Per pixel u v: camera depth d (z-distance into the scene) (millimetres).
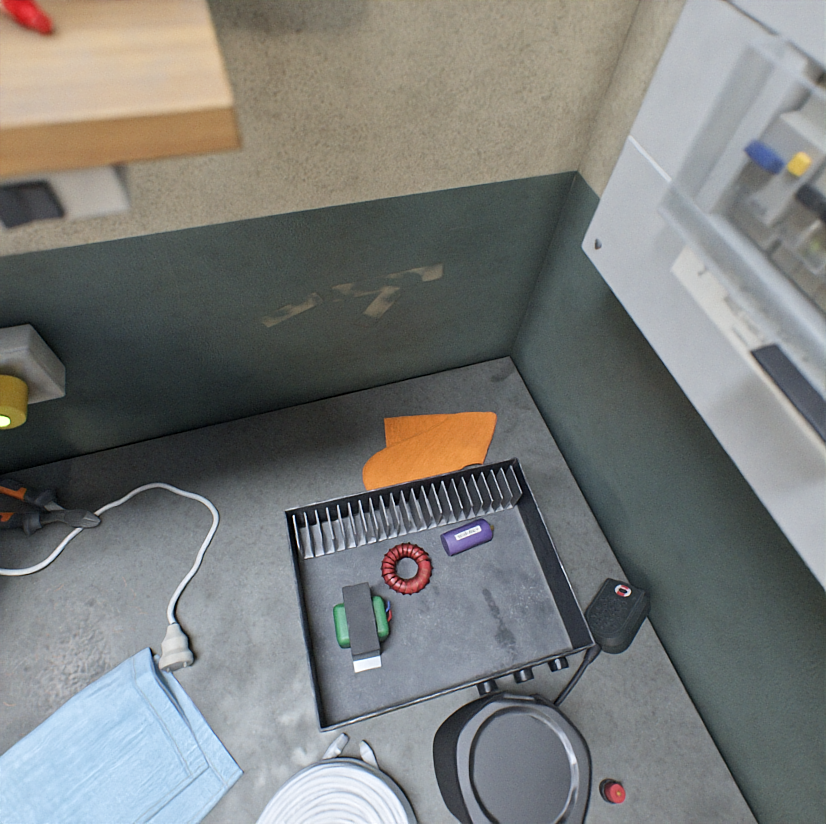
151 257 529
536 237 690
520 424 833
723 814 576
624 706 626
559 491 775
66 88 188
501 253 694
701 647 601
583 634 618
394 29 428
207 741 575
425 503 693
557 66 501
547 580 695
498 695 464
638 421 617
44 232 472
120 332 595
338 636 596
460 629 658
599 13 472
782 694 503
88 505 711
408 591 662
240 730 585
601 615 647
